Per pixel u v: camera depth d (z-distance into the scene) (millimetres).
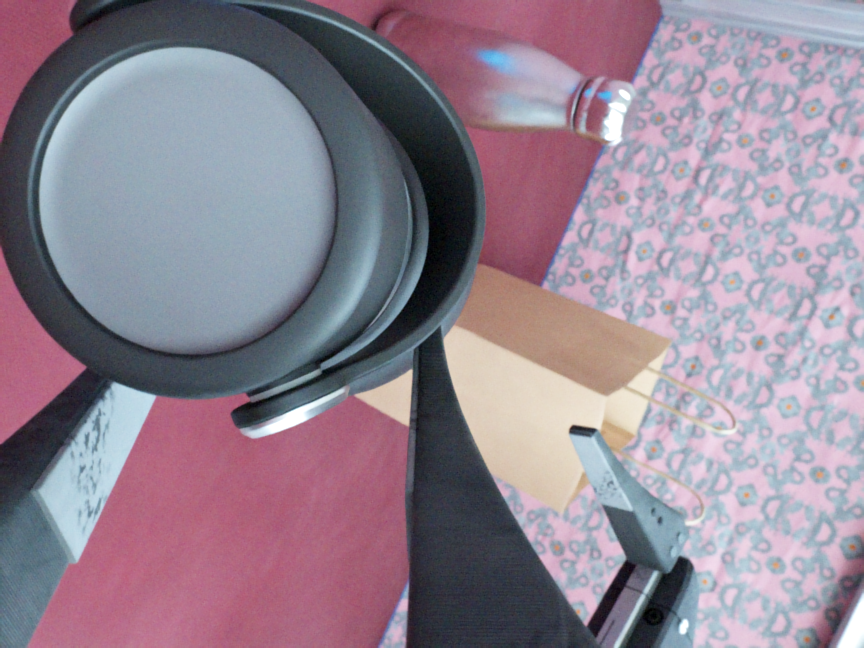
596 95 428
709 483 889
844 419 831
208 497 571
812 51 905
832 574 815
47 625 479
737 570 860
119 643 551
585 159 979
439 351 110
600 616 279
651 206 972
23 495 84
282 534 694
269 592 719
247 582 675
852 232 855
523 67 447
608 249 991
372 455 791
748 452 873
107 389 103
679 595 271
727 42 956
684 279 938
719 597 865
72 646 508
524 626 67
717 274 920
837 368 842
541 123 458
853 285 847
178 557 570
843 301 849
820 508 830
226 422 552
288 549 716
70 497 92
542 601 70
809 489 838
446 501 82
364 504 825
